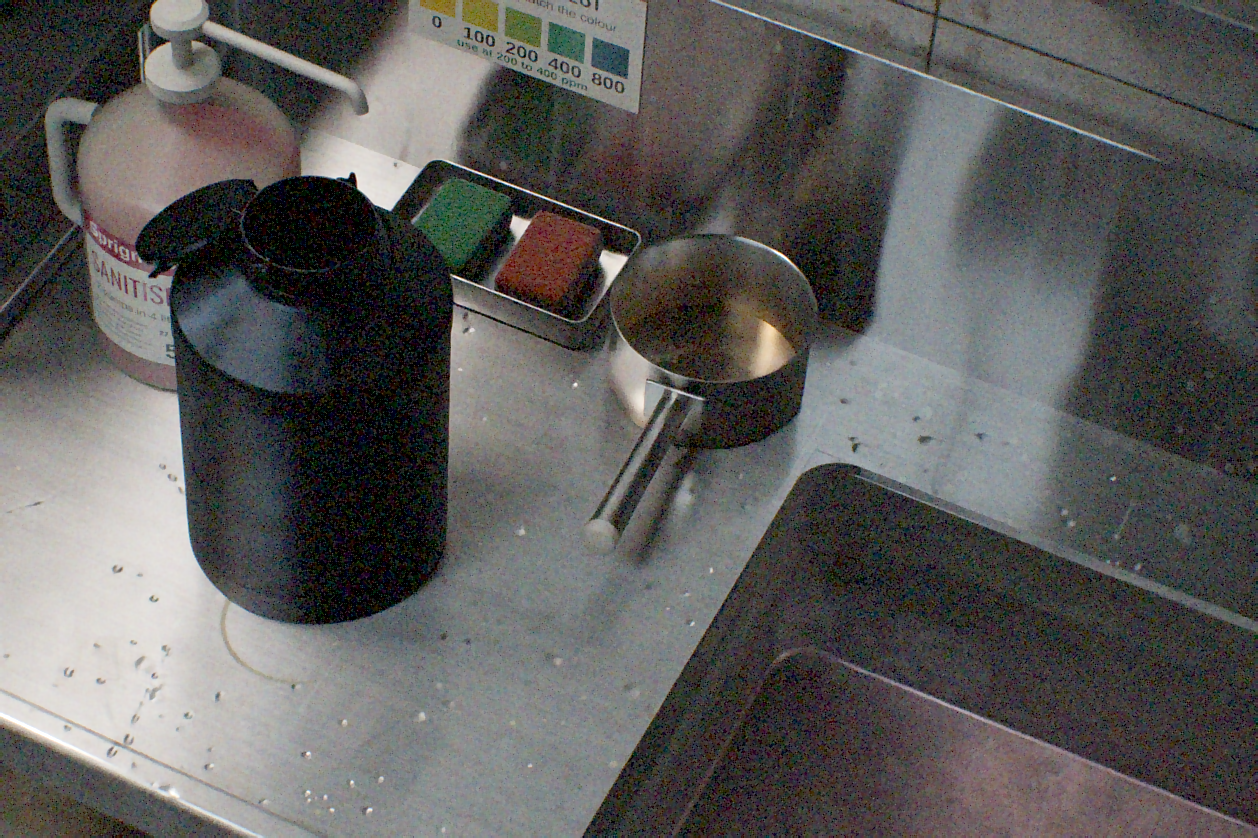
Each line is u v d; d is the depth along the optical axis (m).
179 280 2.220
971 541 2.473
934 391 2.531
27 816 2.815
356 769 2.264
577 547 2.411
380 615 2.360
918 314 2.523
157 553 2.394
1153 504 2.456
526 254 2.568
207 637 2.341
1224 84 2.242
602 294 2.545
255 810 2.211
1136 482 2.471
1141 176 2.309
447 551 2.404
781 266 2.514
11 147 2.550
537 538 2.416
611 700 2.313
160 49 2.362
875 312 2.545
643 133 2.530
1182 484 2.471
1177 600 2.405
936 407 2.519
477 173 2.636
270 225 2.303
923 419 2.510
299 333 2.162
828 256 2.526
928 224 2.448
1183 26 1.835
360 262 2.155
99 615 2.352
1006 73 2.336
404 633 2.350
